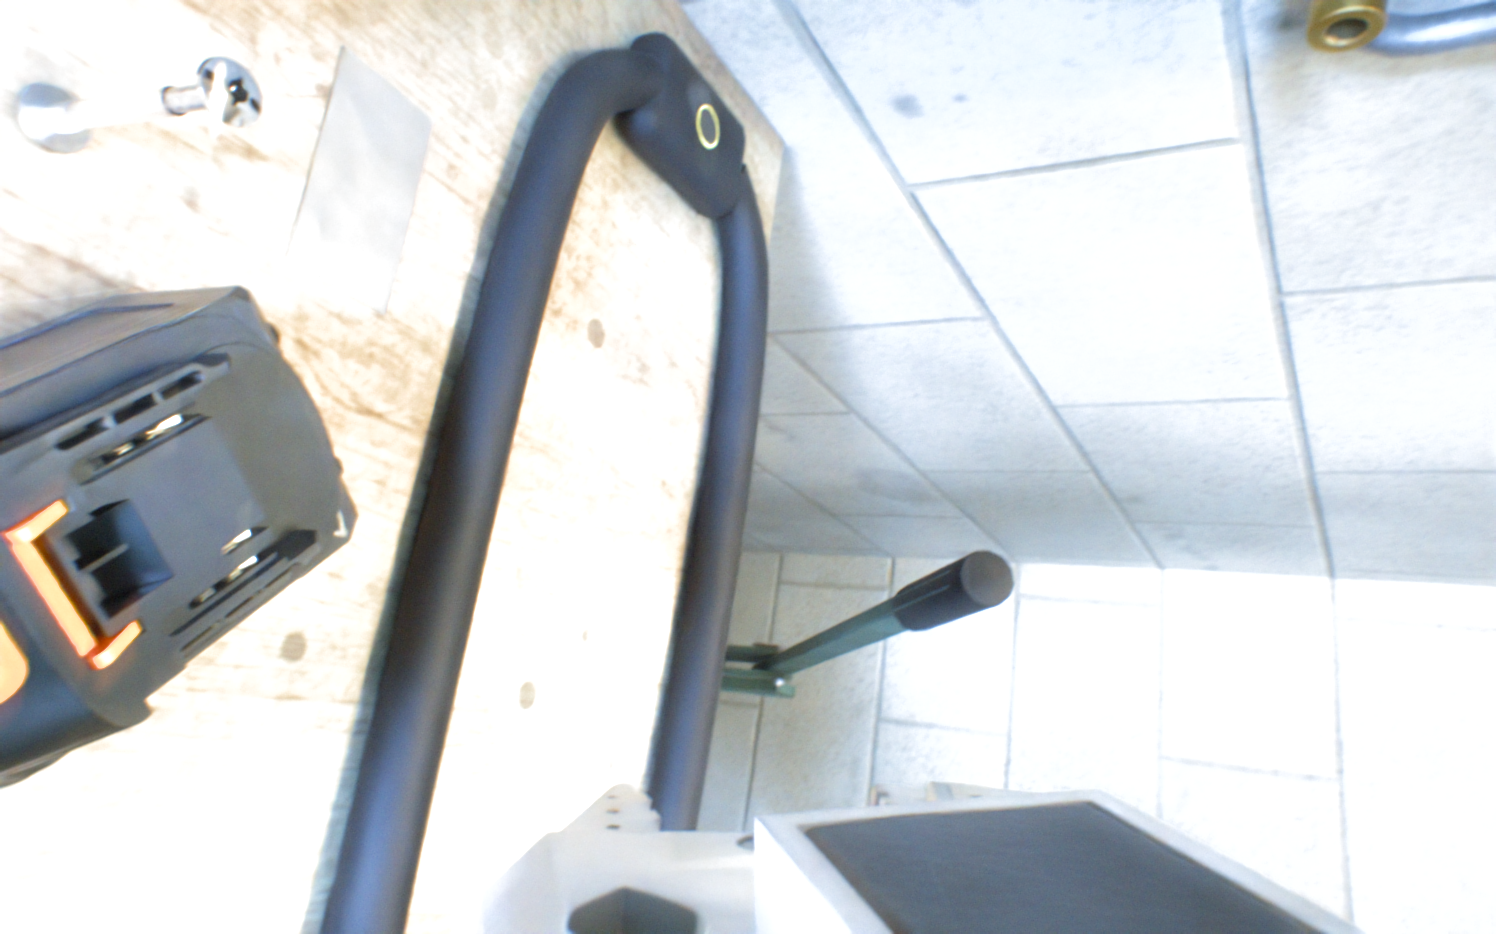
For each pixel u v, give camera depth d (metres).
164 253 0.345
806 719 1.780
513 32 0.481
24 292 0.313
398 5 0.426
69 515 0.252
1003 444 1.201
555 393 0.499
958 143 0.686
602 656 0.527
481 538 0.419
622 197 0.547
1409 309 0.814
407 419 0.423
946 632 1.726
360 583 0.404
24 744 0.254
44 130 0.317
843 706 1.760
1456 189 0.677
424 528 0.416
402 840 0.388
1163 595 1.610
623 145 0.549
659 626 0.570
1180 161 0.677
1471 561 1.365
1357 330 0.853
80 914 0.326
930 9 0.580
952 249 0.810
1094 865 0.081
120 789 0.334
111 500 0.260
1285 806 1.471
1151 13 0.566
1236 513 1.318
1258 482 1.204
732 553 0.586
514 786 0.474
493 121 0.468
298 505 0.316
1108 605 1.637
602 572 0.527
